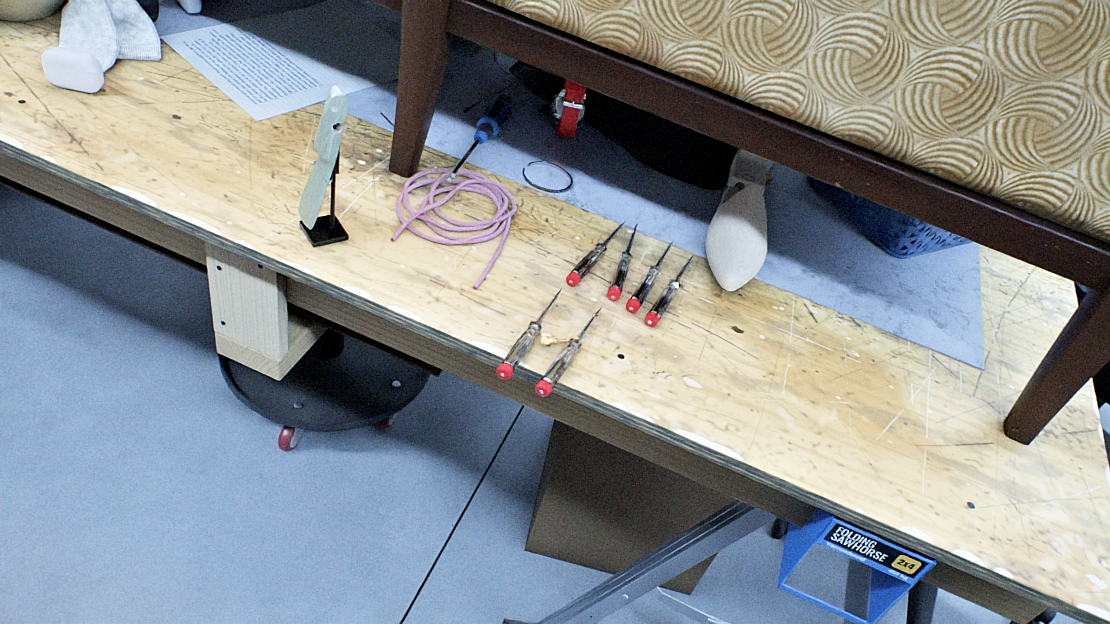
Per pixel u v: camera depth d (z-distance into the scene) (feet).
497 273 2.830
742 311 2.964
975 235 2.505
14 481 4.419
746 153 3.524
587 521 4.463
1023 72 2.210
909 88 2.338
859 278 3.256
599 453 4.060
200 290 5.673
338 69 3.549
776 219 3.435
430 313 2.625
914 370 2.931
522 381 2.816
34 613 3.970
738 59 2.474
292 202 2.870
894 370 2.907
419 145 3.061
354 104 3.383
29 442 4.599
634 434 2.778
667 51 2.540
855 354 2.925
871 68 2.346
